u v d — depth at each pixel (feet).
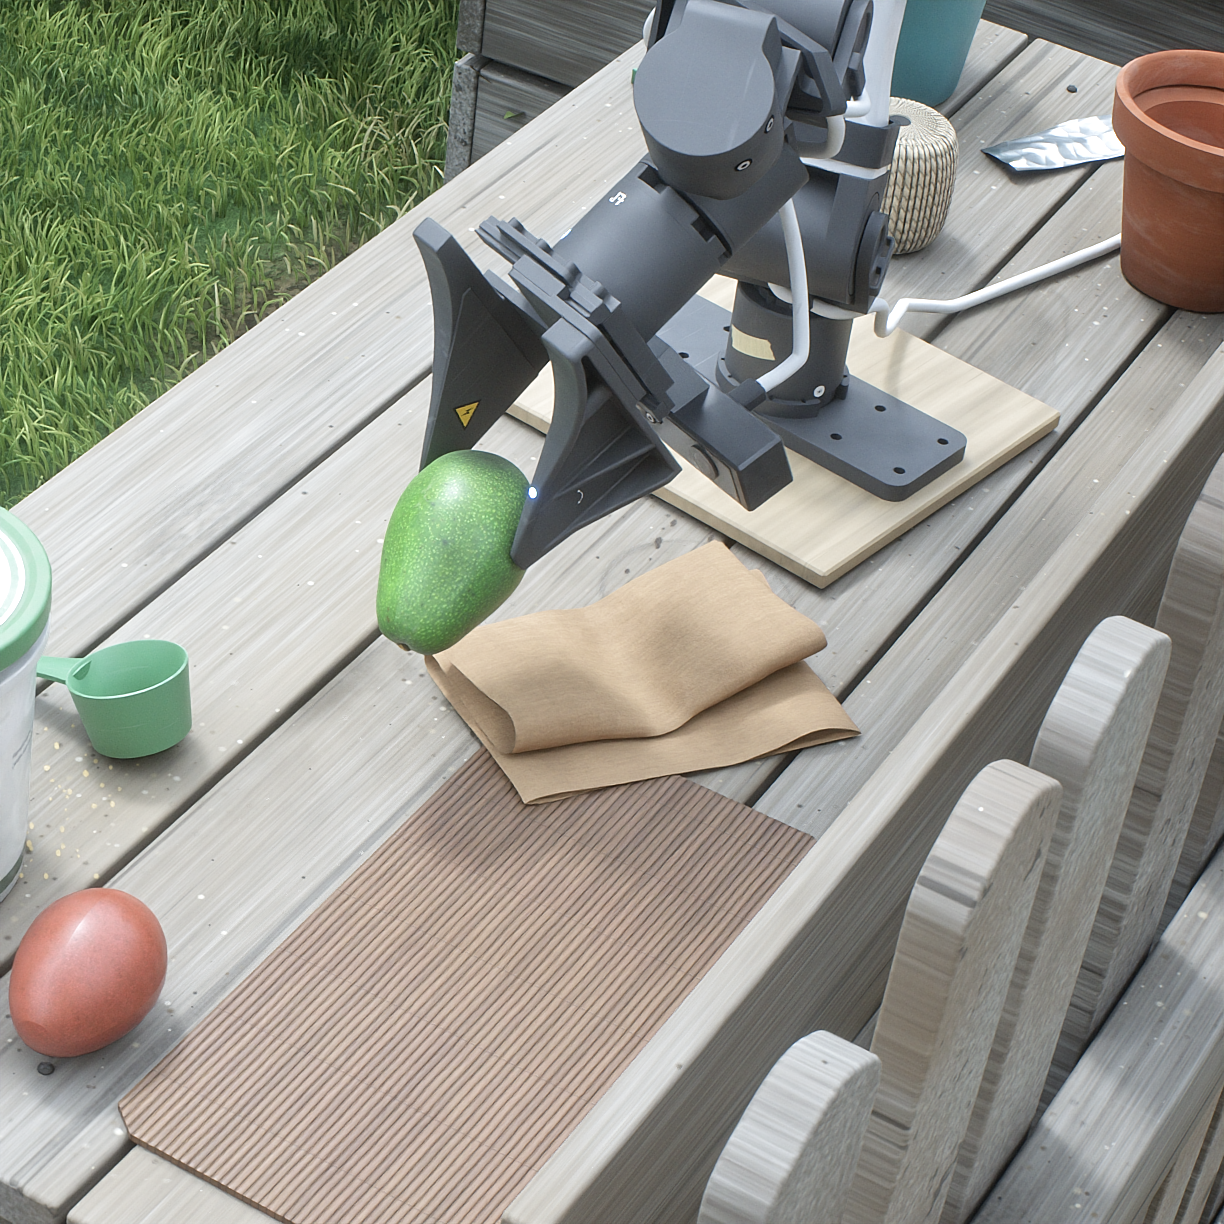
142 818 4.584
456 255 4.386
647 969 4.344
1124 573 4.671
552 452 4.312
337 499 5.201
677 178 4.187
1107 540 4.494
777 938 3.833
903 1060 2.967
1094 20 7.121
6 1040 4.237
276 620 4.948
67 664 4.709
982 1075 3.220
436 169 11.423
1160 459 4.656
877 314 5.274
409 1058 4.206
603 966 4.347
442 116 11.577
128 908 4.168
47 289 10.728
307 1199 4.010
